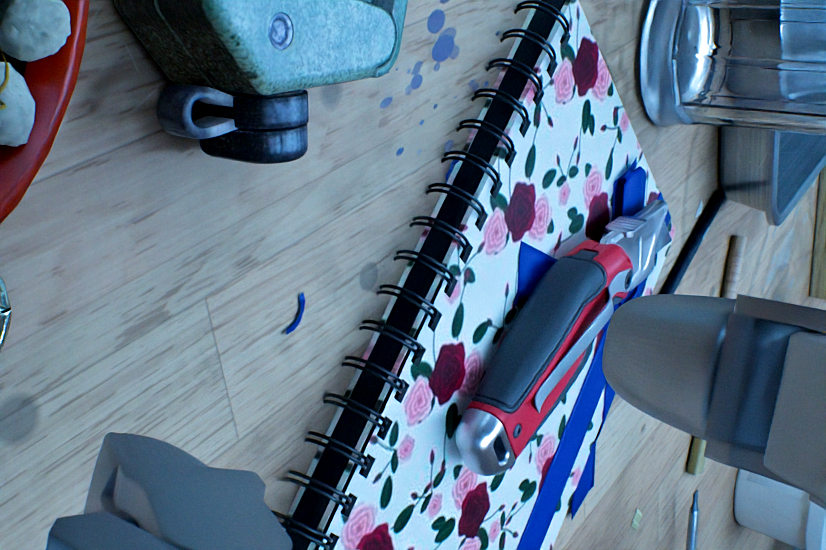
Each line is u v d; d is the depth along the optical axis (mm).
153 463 97
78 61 115
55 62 115
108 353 226
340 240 287
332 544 290
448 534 345
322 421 297
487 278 333
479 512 361
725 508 700
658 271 462
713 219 539
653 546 582
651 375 162
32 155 113
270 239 263
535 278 360
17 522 215
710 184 542
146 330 234
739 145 528
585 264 356
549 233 364
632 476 529
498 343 348
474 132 333
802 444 125
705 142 523
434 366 316
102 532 76
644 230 398
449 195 324
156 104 224
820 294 777
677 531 616
